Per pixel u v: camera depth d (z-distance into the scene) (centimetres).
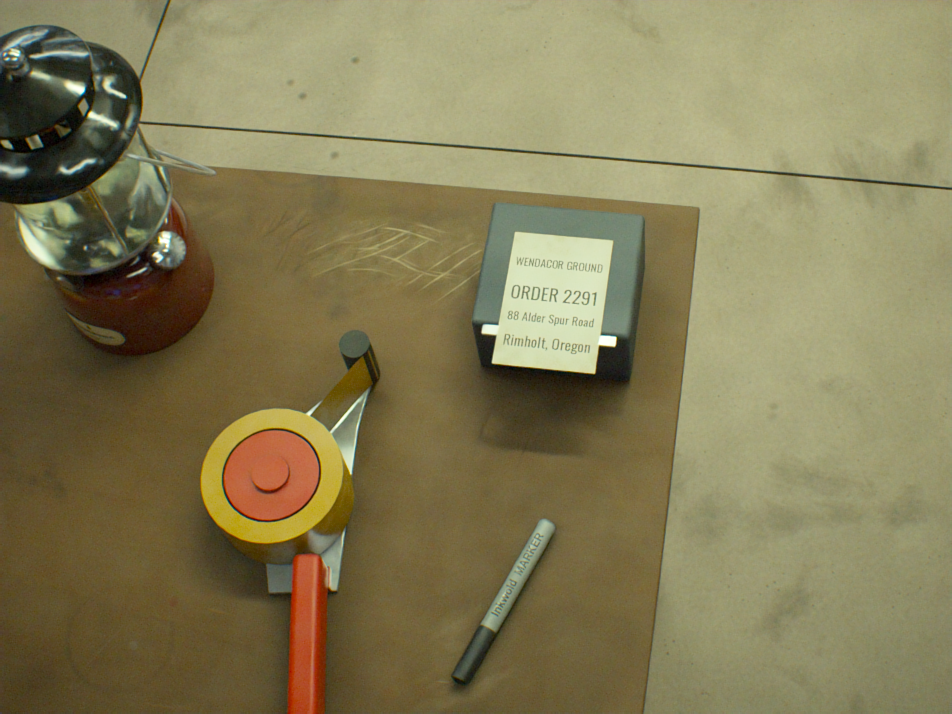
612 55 243.4
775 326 214.9
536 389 114.6
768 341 213.7
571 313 109.3
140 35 253.6
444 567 107.4
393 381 115.8
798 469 202.8
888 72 237.9
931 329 212.7
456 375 115.7
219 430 114.5
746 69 240.1
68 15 257.7
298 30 251.3
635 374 114.7
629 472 110.4
